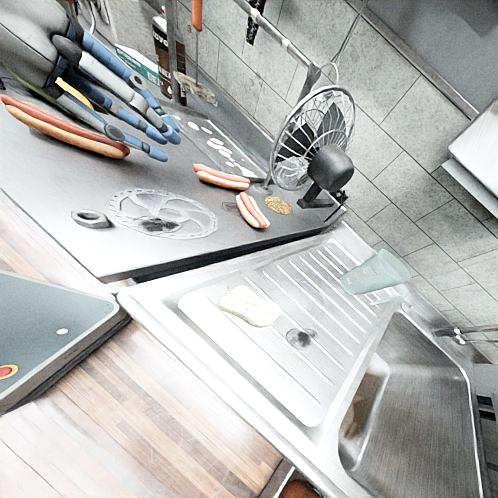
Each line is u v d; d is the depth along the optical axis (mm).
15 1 152
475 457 379
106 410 645
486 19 257
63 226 214
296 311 347
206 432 747
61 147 267
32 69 181
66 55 178
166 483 626
